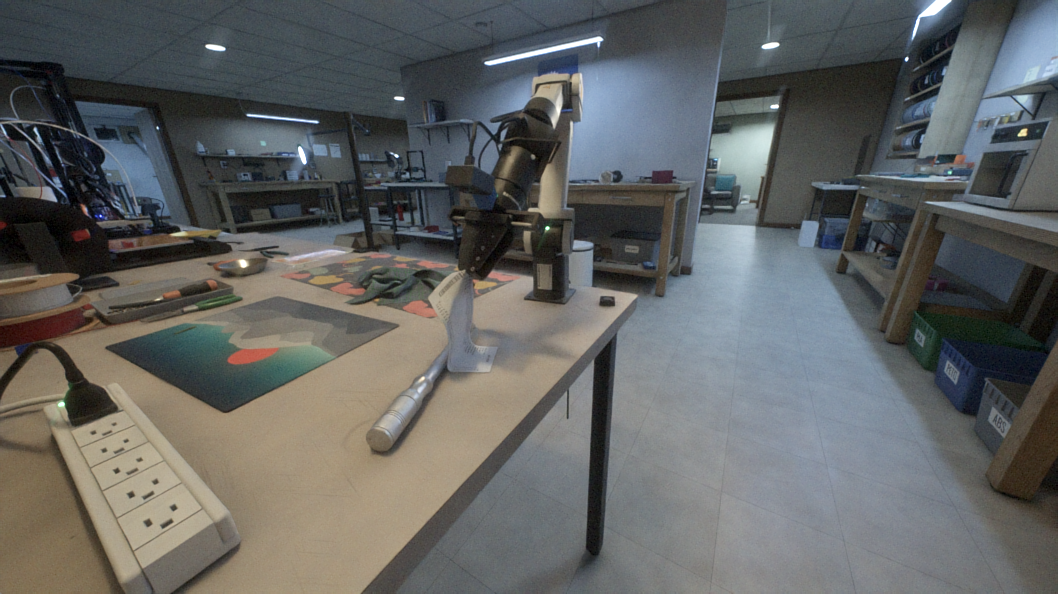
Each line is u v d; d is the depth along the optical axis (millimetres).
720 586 876
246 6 2828
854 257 3046
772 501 1093
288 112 6869
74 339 581
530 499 1116
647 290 2992
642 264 3043
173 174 5744
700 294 2873
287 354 513
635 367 1841
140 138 8275
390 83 5315
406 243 5196
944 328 1883
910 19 3372
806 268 3528
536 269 692
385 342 548
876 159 4894
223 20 3075
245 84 5234
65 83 1508
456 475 305
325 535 257
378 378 452
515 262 3994
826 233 4279
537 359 490
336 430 362
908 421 1420
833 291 2878
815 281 3132
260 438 354
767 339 2108
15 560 246
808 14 3201
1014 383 1288
